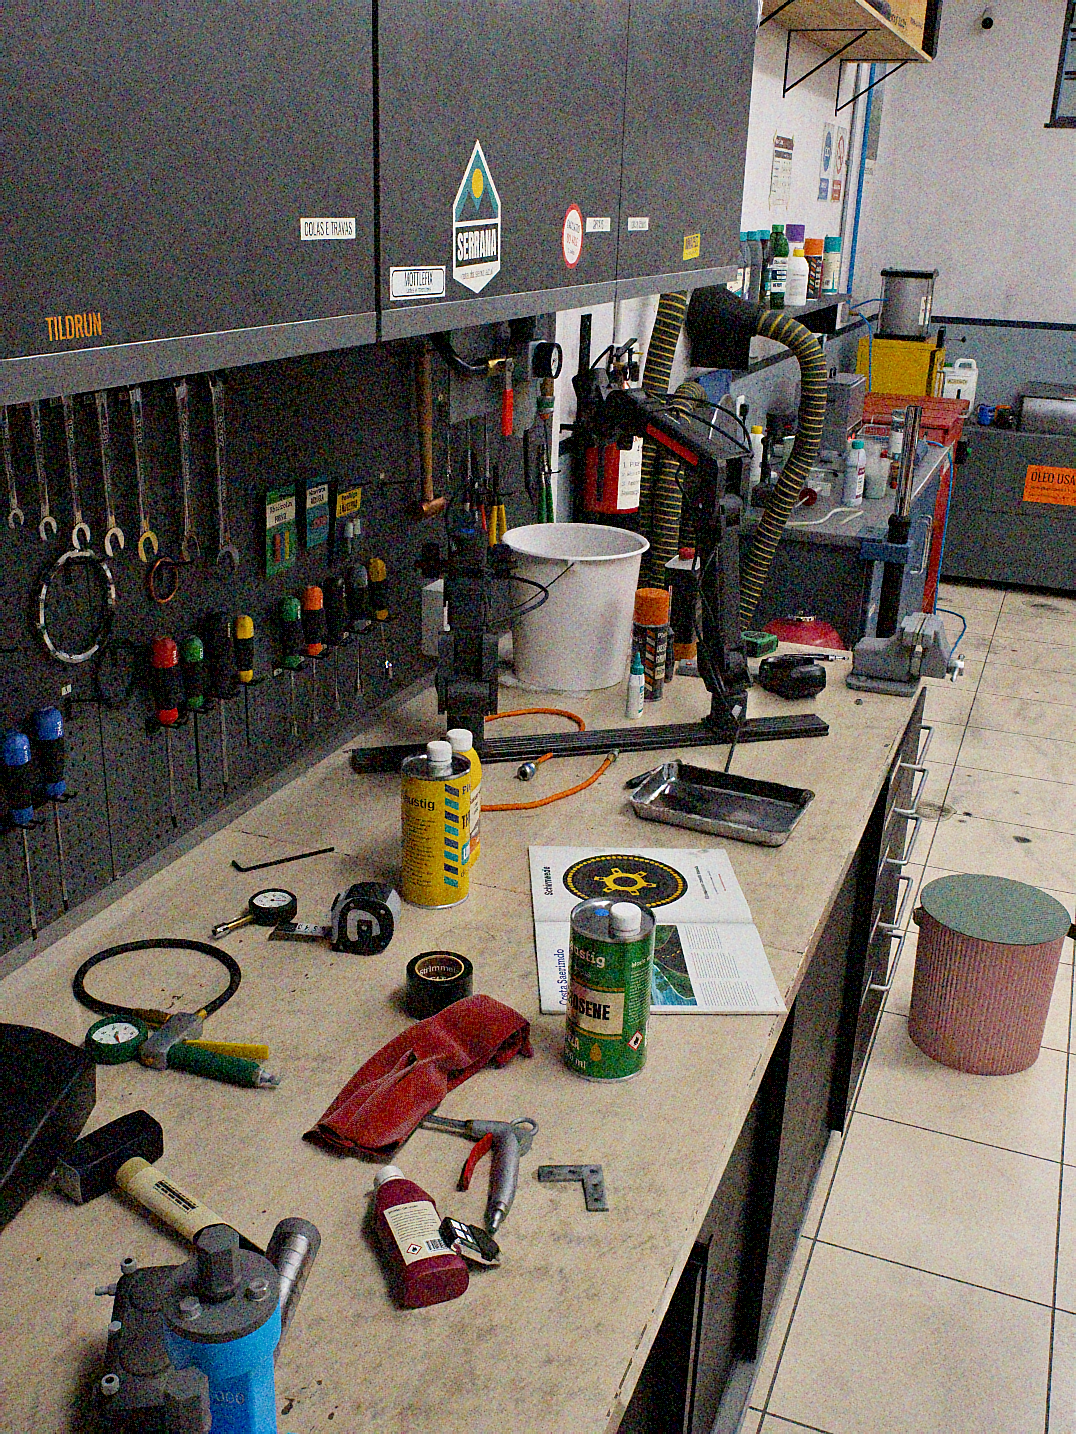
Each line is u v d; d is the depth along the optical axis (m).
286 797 2.080
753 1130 1.869
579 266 1.887
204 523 1.804
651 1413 1.315
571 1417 1.039
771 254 4.112
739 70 2.483
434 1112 1.379
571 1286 1.164
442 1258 1.142
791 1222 2.228
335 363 2.052
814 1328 2.282
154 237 1.041
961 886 3.065
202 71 1.063
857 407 5.044
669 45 2.096
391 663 2.389
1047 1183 2.641
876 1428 2.099
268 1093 1.399
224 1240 0.754
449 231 1.501
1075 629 6.178
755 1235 2.329
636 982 1.398
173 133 1.042
